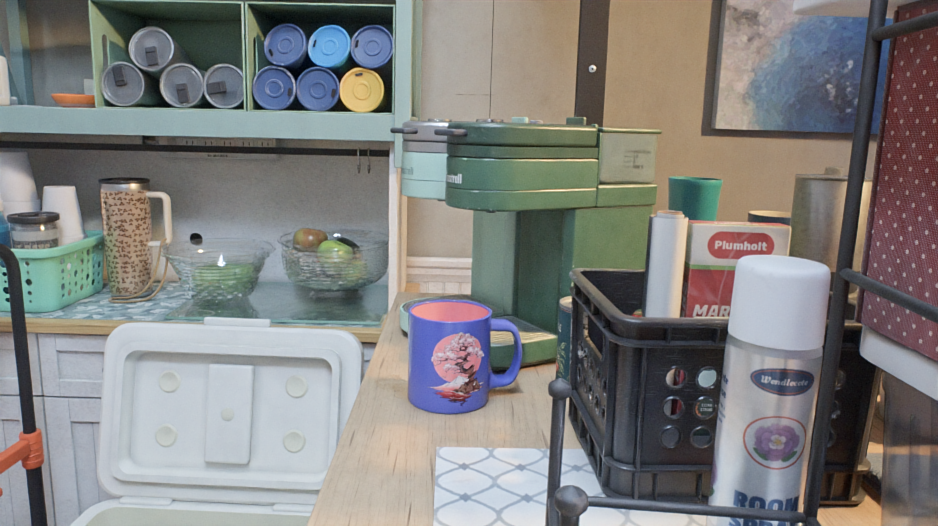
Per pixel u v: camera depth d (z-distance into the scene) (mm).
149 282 1411
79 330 1236
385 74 1303
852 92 1536
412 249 1644
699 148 1597
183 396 1166
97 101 1247
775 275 402
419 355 689
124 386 1143
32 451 1165
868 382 512
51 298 1286
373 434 640
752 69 1527
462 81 1570
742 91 1536
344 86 1259
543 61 1561
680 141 1594
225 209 1545
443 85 1571
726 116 1547
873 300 427
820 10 427
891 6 407
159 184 1534
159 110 1240
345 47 1249
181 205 1543
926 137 380
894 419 684
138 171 1529
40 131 1247
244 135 1248
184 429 1161
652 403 515
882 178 419
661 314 646
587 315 634
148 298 1391
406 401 720
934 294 372
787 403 411
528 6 1538
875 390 521
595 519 506
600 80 1129
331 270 1369
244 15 1221
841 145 1595
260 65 1305
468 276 1642
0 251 1073
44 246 1290
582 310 645
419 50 1504
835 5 410
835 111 1544
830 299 593
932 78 377
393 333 954
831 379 352
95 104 1245
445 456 598
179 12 1329
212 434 1141
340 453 601
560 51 1556
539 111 1582
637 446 515
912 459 597
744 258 433
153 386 1168
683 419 518
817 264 417
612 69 1564
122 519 1126
